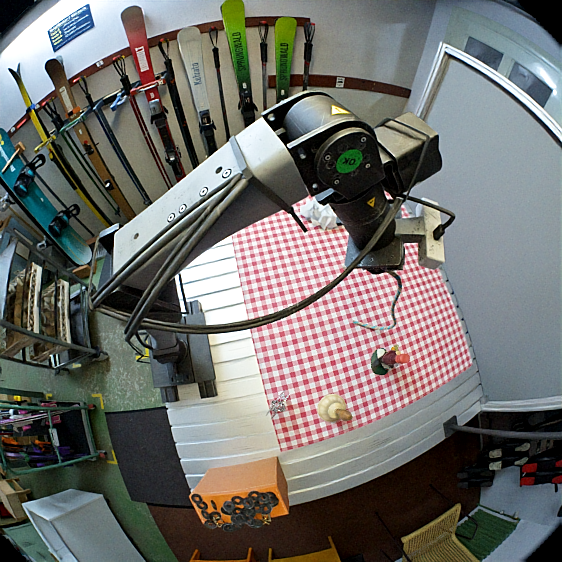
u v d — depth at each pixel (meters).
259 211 0.155
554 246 0.235
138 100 0.893
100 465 0.997
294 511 0.974
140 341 0.285
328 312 0.658
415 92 1.098
